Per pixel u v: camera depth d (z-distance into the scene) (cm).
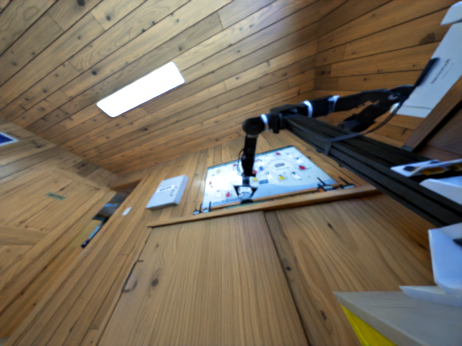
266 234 42.3
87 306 77.8
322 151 34.2
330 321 26.2
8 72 135.8
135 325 35.3
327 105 51.3
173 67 132.6
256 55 131.6
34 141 191.7
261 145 163.6
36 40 118.2
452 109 32.9
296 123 43.2
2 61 128.8
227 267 38.7
